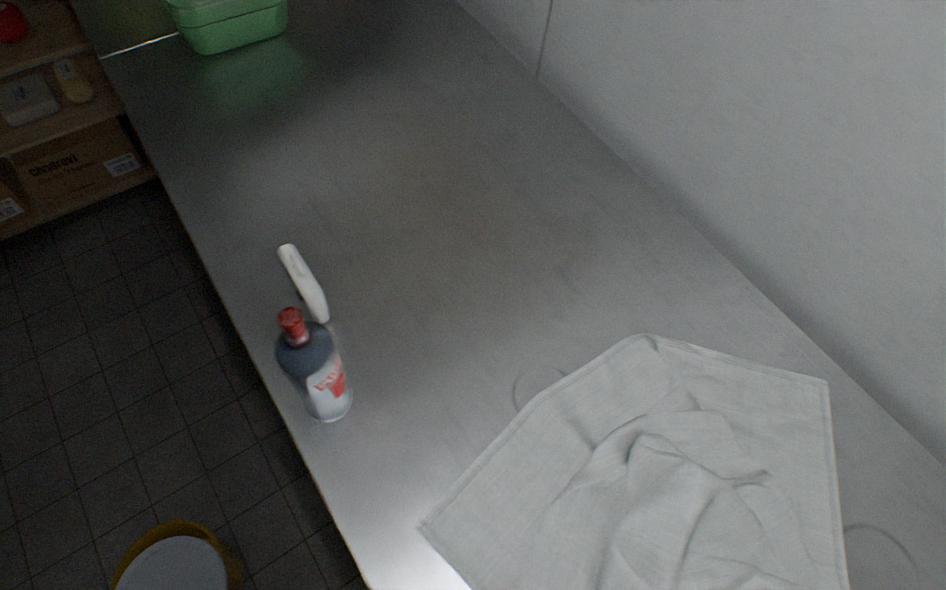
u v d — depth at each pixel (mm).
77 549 1861
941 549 434
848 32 394
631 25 555
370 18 739
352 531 420
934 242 410
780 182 496
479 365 494
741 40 464
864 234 453
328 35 717
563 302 531
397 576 406
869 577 421
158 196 2627
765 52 452
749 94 481
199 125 625
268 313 510
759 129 489
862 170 430
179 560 1594
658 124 586
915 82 374
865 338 496
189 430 2079
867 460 467
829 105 428
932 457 471
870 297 474
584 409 475
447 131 639
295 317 336
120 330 2270
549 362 498
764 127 484
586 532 417
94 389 2140
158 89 651
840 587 414
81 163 2335
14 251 2435
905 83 379
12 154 2231
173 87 654
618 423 471
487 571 409
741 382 495
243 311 510
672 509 388
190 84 658
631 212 591
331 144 620
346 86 669
